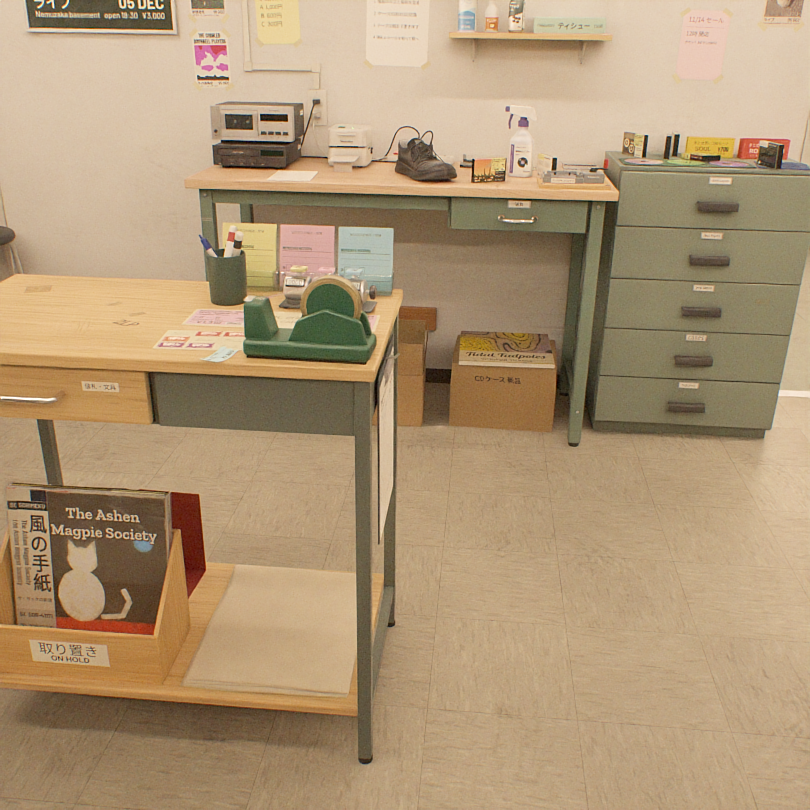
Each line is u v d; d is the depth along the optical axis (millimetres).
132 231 3267
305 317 1305
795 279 2702
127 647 1594
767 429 2931
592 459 2801
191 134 3103
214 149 2785
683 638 1974
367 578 1456
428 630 1988
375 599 1879
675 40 2835
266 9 2913
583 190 2516
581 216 2569
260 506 2495
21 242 3326
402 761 1630
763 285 2719
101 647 1599
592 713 1752
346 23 2908
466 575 2192
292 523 2411
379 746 1663
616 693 1806
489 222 2602
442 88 2962
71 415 1393
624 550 2308
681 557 2281
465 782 1586
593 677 1850
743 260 2694
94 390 1370
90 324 1475
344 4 2886
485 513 2476
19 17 2999
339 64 2962
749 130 2923
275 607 1838
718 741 1687
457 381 2952
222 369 1319
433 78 2952
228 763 1619
